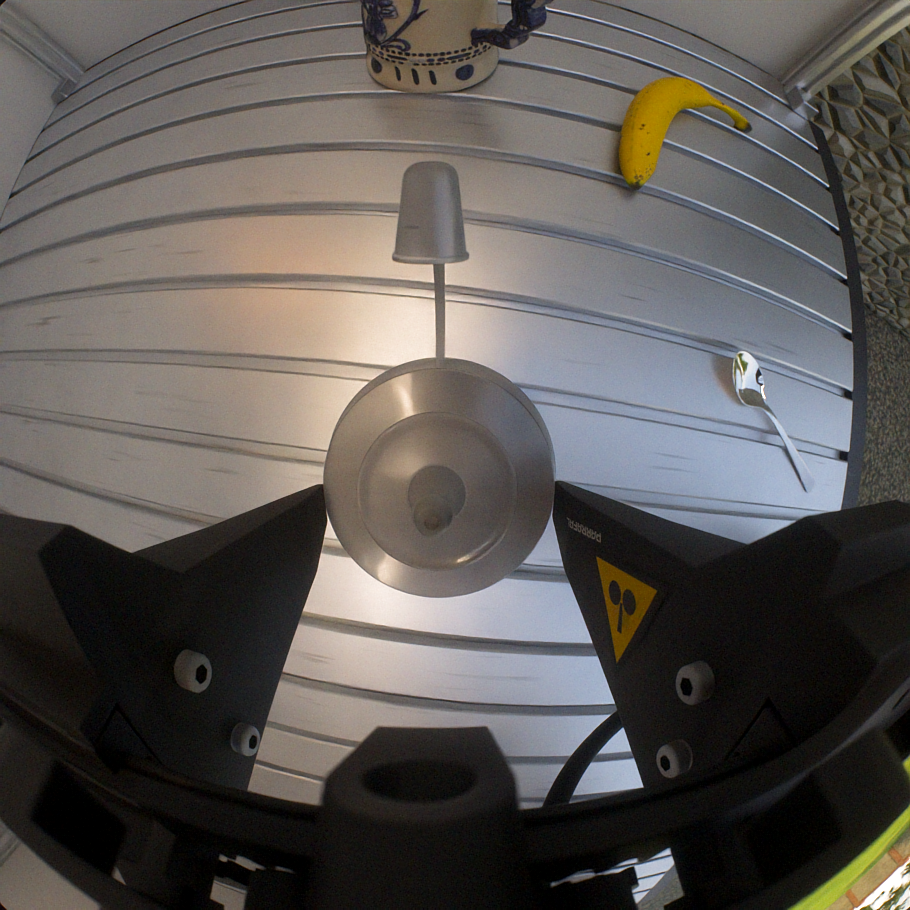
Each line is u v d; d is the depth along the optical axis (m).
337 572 0.272
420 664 0.278
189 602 0.051
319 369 0.274
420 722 0.282
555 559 0.274
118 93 0.231
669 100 0.221
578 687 0.282
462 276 0.260
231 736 0.056
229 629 0.061
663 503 0.285
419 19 0.166
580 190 0.256
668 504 0.285
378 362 0.263
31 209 0.239
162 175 0.247
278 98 0.245
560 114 0.256
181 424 0.263
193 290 0.256
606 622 0.077
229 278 0.263
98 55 0.203
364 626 0.287
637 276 0.261
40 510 0.265
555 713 0.285
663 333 0.276
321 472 0.267
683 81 0.221
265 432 0.265
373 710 0.280
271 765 0.291
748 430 0.282
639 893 0.316
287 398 0.263
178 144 0.244
